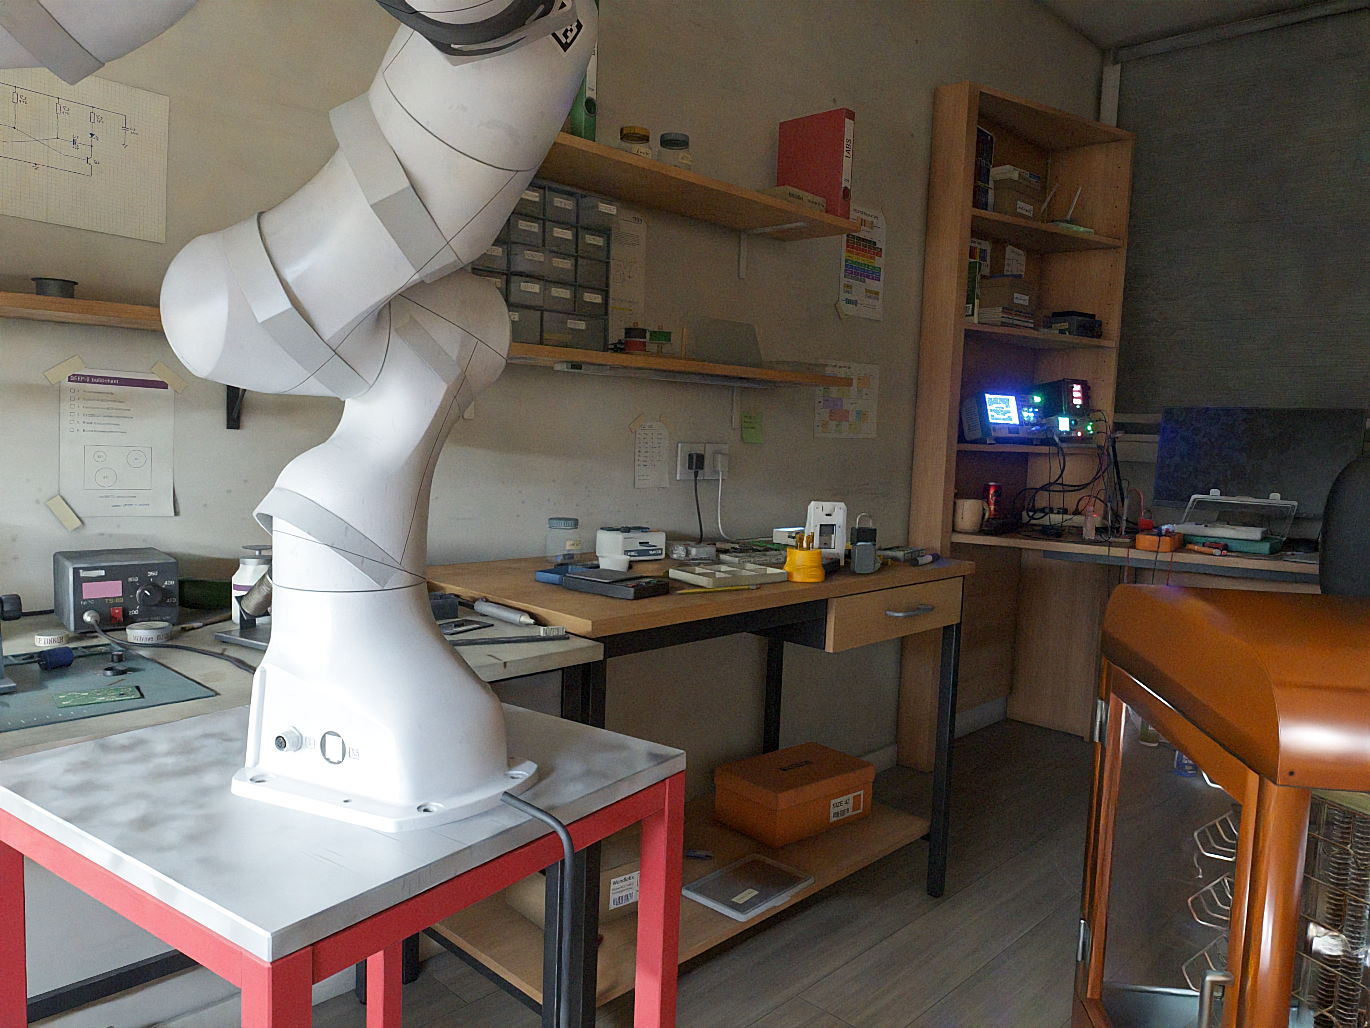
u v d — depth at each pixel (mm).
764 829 2078
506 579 1680
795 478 2593
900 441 2947
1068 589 3454
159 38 1419
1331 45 3204
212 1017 1591
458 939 1662
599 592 1561
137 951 1511
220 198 1498
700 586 1686
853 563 1902
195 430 1503
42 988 1422
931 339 2940
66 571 1241
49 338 1355
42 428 1359
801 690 2699
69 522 1388
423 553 746
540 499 1992
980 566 3346
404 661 694
